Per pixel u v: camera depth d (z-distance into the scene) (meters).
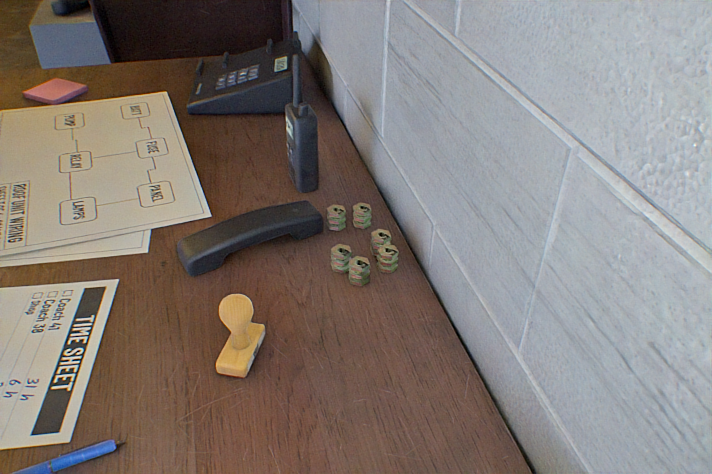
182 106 1.071
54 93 1.080
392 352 0.612
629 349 0.364
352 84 0.938
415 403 0.562
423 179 0.682
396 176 0.781
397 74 0.720
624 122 0.339
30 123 0.994
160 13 1.411
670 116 0.305
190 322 0.641
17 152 0.915
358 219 0.777
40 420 0.536
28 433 0.526
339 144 0.969
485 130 0.513
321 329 0.636
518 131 0.459
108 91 1.117
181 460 0.510
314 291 0.684
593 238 0.383
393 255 0.699
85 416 0.543
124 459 0.509
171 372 0.586
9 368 0.584
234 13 1.454
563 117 0.396
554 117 0.407
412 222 0.744
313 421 0.544
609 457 0.401
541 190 0.438
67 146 0.937
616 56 0.338
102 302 0.659
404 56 0.687
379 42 0.769
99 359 0.597
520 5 0.429
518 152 0.464
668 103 0.305
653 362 0.344
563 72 0.390
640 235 0.339
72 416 0.540
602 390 0.397
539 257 0.455
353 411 0.553
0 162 0.888
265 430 0.535
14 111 1.026
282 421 0.543
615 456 0.394
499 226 0.513
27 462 0.505
